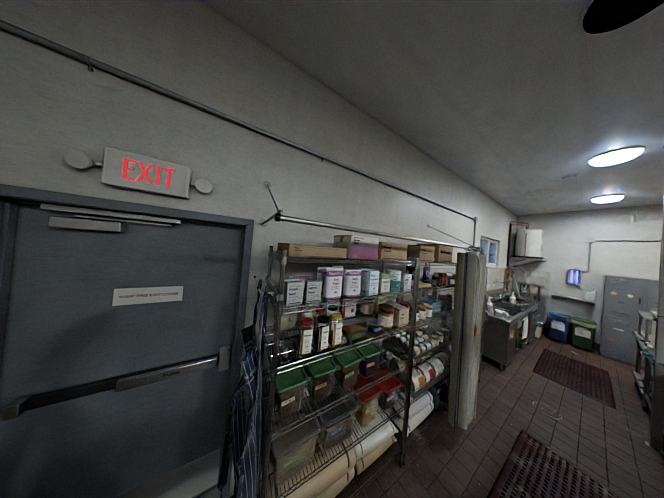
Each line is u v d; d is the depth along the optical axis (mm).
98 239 895
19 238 772
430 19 999
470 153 2248
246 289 1180
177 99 954
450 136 1961
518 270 4978
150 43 901
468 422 1674
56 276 829
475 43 1093
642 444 1788
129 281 960
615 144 1867
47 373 825
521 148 2064
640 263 3471
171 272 1054
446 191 2700
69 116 773
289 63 1298
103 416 925
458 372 1639
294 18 1046
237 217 1147
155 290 1018
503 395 2282
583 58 1124
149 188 884
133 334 975
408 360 1443
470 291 1661
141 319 991
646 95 1324
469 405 1676
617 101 1390
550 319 4148
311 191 1435
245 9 1024
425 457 1512
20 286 778
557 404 2209
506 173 2682
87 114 799
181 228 1072
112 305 929
